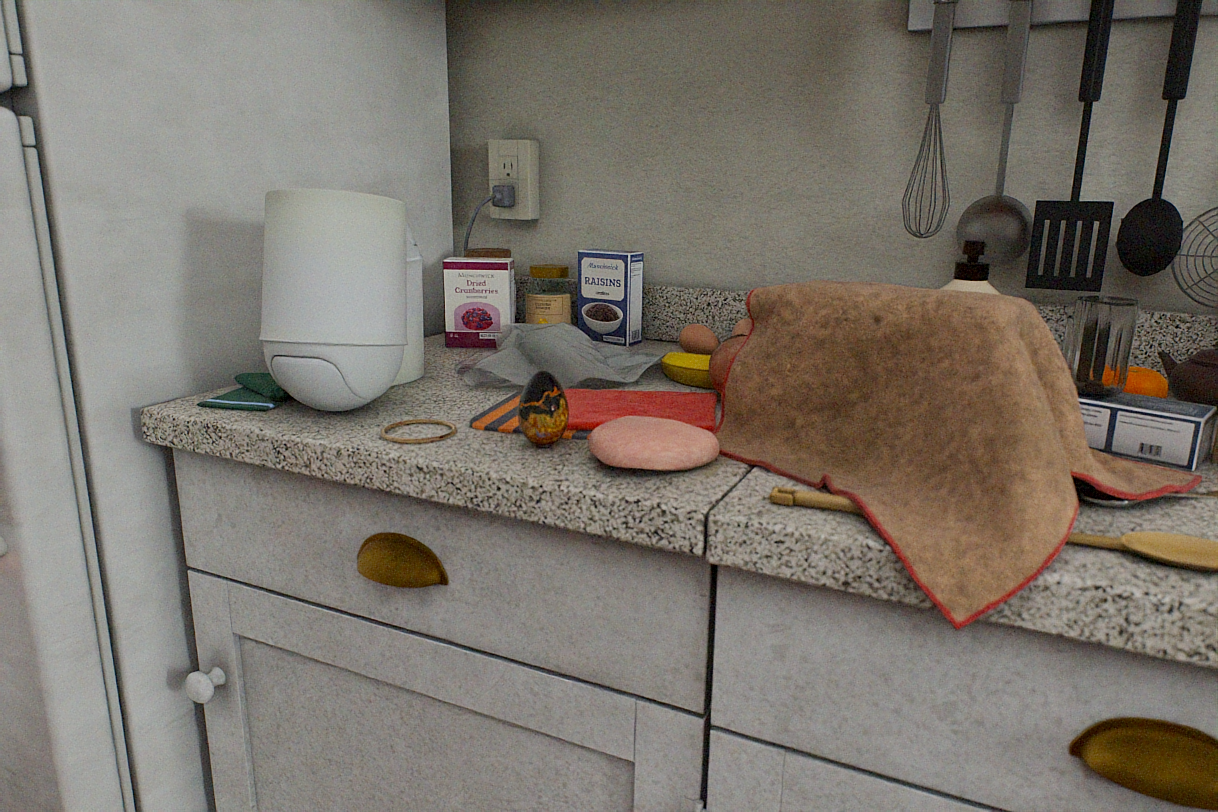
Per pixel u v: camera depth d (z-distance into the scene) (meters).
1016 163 1.022
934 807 0.611
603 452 0.681
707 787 0.722
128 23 0.824
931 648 0.586
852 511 0.608
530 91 1.276
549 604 0.727
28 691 0.851
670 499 0.634
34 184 0.773
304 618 0.866
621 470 0.696
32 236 0.770
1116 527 0.593
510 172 1.281
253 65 0.959
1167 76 0.901
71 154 0.791
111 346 0.849
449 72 1.328
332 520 0.817
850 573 0.574
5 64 0.733
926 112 1.052
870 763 0.625
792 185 1.141
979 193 1.047
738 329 1.122
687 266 1.230
